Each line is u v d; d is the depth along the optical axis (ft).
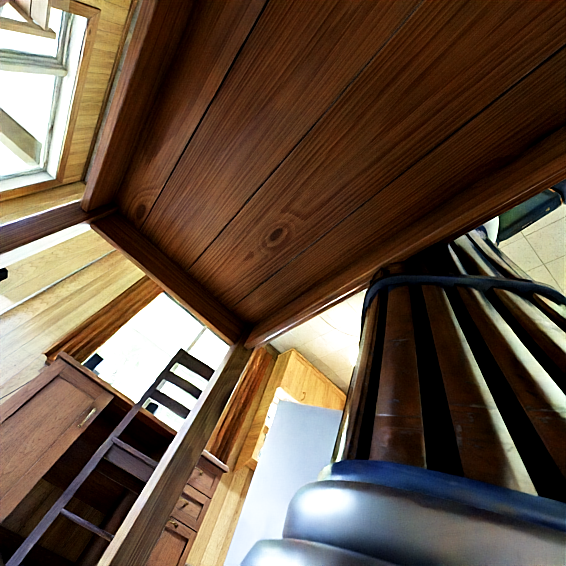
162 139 1.973
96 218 2.300
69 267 7.753
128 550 1.419
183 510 5.128
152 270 2.434
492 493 0.491
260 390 10.039
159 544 4.666
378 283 1.464
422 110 1.435
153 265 2.467
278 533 2.977
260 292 2.546
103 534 3.598
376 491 0.484
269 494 3.310
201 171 2.023
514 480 0.528
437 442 0.683
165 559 4.622
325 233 2.038
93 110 7.504
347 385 11.543
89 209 2.224
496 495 0.488
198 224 2.312
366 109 1.506
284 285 2.408
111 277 8.425
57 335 6.765
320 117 1.612
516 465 0.553
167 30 1.450
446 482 0.515
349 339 9.976
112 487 5.857
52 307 6.991
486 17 1.190
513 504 0.474
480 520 0.421
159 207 2.335
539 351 0.906
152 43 1.439
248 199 2.039
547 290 1.210
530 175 1.222
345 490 0.503
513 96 1.304
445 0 1.197
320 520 0.487
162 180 2.171
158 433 5.824
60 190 8.744
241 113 1.712
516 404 0.731
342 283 1.916
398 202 1.731
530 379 0.761
